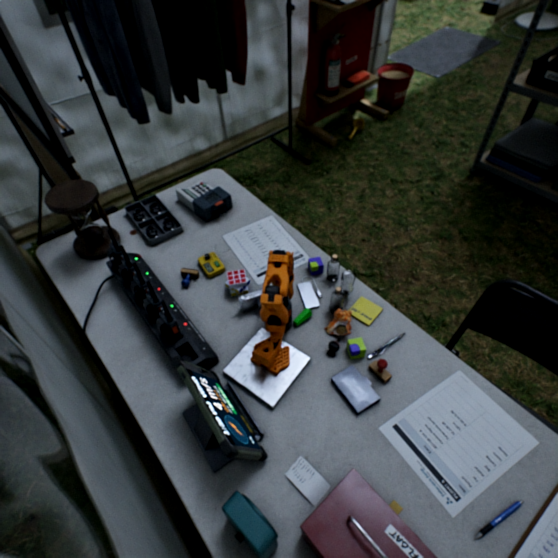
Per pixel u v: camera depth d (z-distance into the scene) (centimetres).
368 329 120.3
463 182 278.0
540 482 94.1
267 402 105.6
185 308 128.1
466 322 131.8
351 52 306.4
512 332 126.7
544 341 122.4
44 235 257.2
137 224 149.6
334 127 329.5
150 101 253.7
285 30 284.1
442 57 392.5
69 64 218.3
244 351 115.4
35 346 100.9
